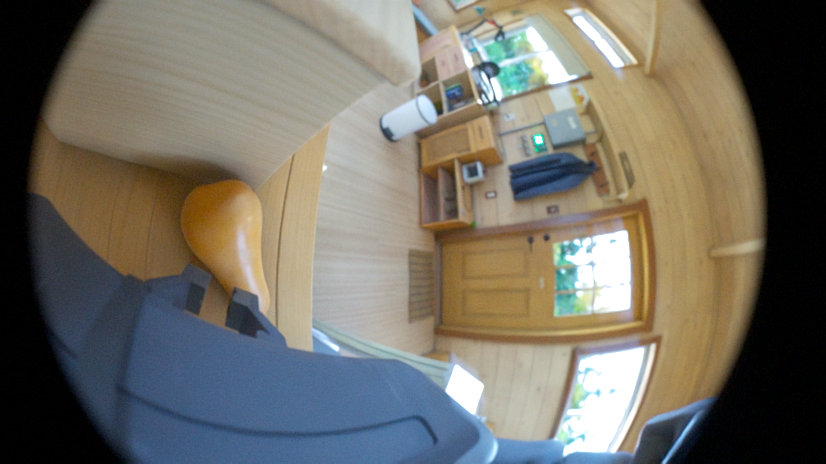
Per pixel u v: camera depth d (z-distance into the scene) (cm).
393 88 207.7
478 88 170.2
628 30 70.6
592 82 126.0
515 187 161.6
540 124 165.7
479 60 224.1
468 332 172.8
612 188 114.1
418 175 215.1
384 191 170.7
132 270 7.3
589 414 73.7
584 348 101.5
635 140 97.6
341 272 127.3
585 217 127.6
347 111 151.1
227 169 12.3
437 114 211.4
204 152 9.6
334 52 5.2
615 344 83.6
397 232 175.3
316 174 23.8
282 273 18.8
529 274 161.3
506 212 177.8
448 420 5.5
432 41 229.9
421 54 237.9
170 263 10.5
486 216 190.1
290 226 20.4
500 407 128.3
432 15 240.9
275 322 17.0
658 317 61.3
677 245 61.2
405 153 203.2
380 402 5.7
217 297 13.3
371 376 7.1
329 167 132.3
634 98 93.4
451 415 5.8
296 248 20.6
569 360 107.5
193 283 6.3
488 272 187.5
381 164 172.9
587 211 128.4
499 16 209.9
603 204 119.0
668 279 62.9
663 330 53.0
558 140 143.7
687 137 50.4
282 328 17.4
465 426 5.0
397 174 187.7
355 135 154.5
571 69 139.2
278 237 19.2
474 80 181.7
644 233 88.3
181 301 5.6
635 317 82.7
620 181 100.4
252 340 5.3
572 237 141.3
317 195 23.6
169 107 5.2
